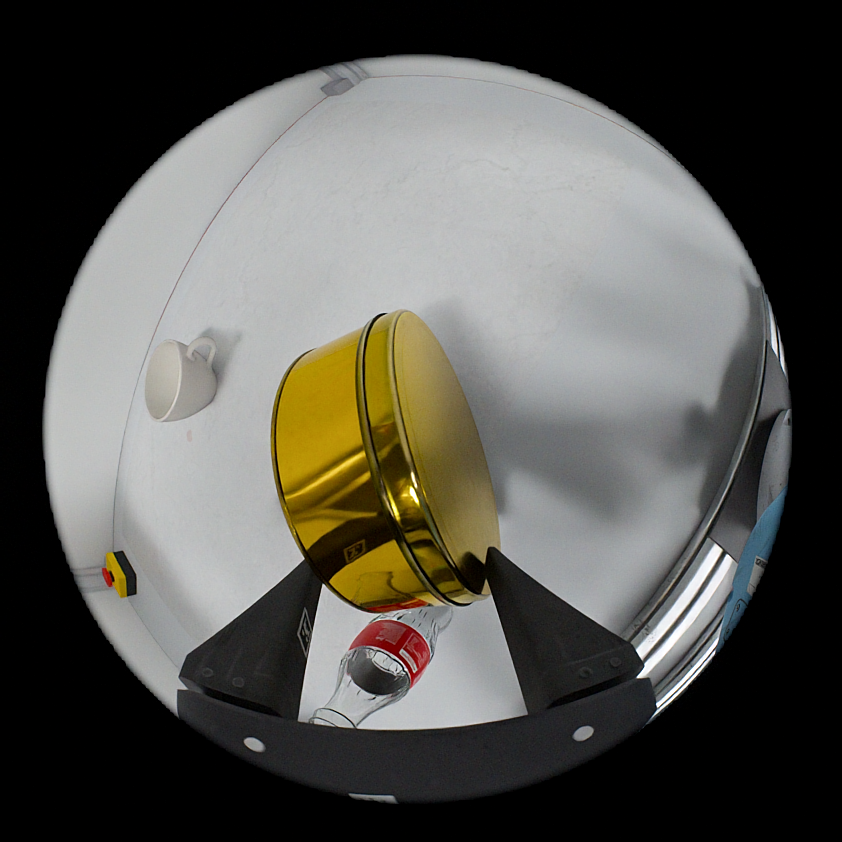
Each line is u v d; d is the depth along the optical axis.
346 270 0.310
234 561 0.347
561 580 0.247
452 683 0.270
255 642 0.090
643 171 0.219
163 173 0.236
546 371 0.257
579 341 0.249
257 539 0.335
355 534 0.124
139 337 0.394
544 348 0.257
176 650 0.414
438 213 0.285
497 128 0.267
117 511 0.460
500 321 0.267
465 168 0.277
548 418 0.256
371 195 0.307
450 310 0.279
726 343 0.204
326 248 0.319
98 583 0.397
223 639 0.088
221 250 0.373
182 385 0.287
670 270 0.221
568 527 0.248
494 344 0.268
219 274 0.370
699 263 0.209
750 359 0.192
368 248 0.304
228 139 0.291
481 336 0.271
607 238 0.239
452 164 0.281
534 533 0.256
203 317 0.374
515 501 0.262
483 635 0.264
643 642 0.186
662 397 0.227
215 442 0.356
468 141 0.276
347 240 0.312
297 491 0.129
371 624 0.206
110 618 0.365
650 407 0.231
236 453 0.345
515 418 0.263
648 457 0.230
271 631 0.097
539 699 0.080
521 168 0.260
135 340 0.389
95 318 0.290
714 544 0.173
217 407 0.357
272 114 0.310
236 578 0.346
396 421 0.117
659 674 0.204
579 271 0.247
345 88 0.329
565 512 0.249
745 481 0.161
